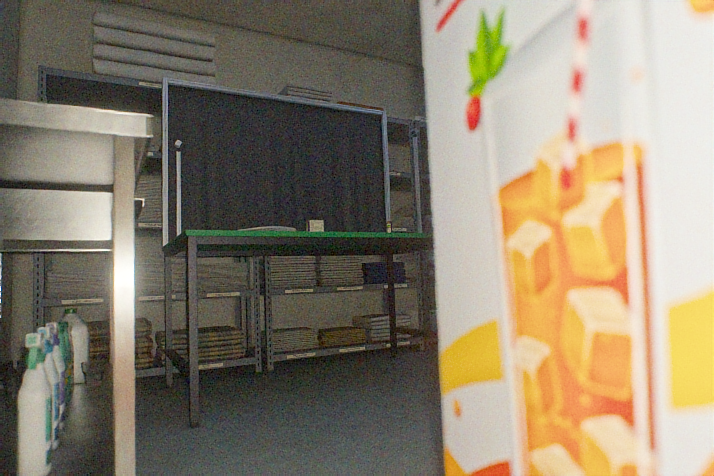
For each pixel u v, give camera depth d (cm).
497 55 44.6
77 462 97.7
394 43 398.6
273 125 308.4
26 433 89.0
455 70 54.1
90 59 312.6
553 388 37.5
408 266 417.6
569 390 35.7
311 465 143.1
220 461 148.9
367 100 413.4
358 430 174.9
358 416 192.9
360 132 339.4
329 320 377.1
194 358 187.7
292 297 364.3
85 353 182.8
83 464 96.5
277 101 311.9
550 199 37.4
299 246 272.9
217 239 196.4
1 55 246.3
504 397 45.0
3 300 257.1
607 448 31.8
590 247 33.1
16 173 120.1
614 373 31.1
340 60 404.2
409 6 344.3
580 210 34.0
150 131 91.2
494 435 47.0
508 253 43.6
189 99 285.0
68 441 111.6
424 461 142.7
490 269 47.2
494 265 46.4
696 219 25.3
